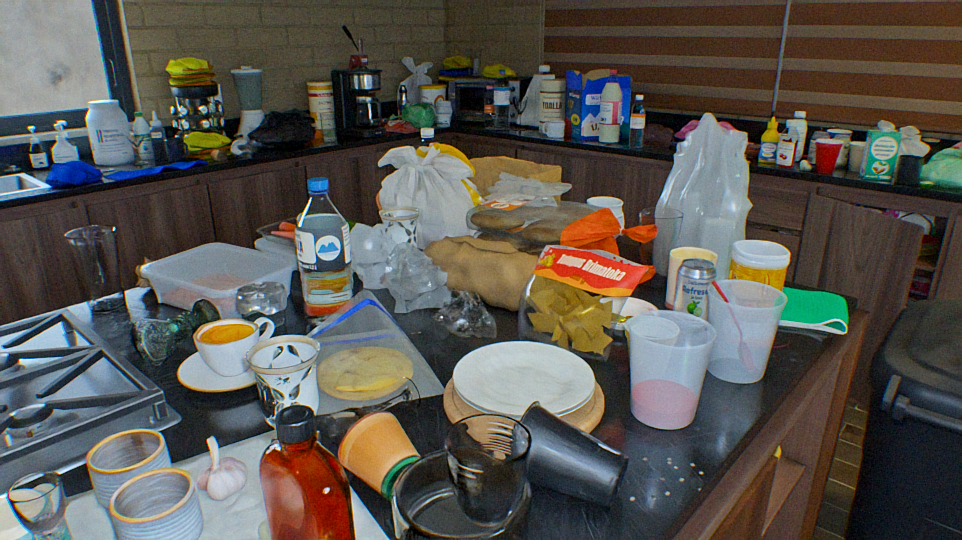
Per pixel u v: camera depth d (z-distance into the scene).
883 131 2.221
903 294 2.060
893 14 2.502
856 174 2.350
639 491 0.730
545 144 3.157
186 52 3.004
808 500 1.419
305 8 3.410
